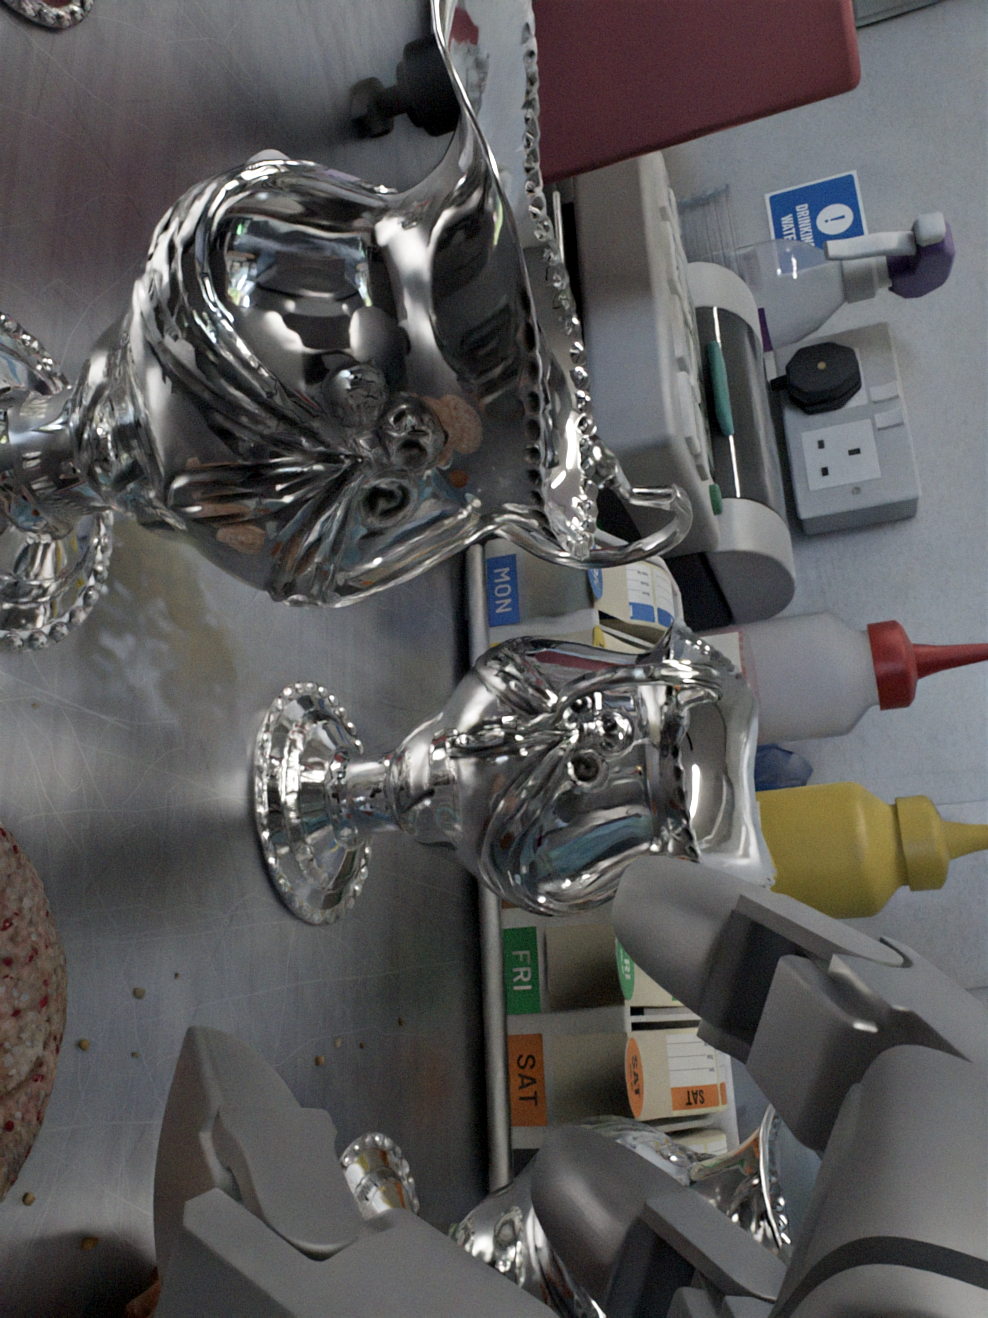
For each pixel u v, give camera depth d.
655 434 0.446
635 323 0.464
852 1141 0.118
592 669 0.273
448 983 0.390
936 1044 0.146
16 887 0.186
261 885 0.284
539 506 0.163
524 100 0.175
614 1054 0.385
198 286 0.156
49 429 0.195
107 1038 0.221
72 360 0.243
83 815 0.224
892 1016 0.153
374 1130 0.321
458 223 0.144
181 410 0.159
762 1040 0.173
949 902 0.736
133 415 0.168
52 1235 0.200
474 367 0.150
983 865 0.735
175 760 0.257
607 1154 0.211
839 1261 0.092
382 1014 0.337
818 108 0.952
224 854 0.270
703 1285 0.181
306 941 0.301
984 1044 0.147
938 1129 0.114
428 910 0.383
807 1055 0.159
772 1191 0.302
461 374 0.153
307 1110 0.138
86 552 0.228
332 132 0.406
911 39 0.941
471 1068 0.398
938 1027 0.149
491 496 0.168
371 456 0.162
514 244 0.128
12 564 0.204
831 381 0.800
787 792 0.520
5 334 0.220
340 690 0.343
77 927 0.218
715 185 0.965
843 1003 0.159
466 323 0.148
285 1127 0.132
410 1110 0.346
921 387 0.847
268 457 0.159
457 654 0.449
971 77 0.911
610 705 0.265
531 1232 0.265
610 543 0.462
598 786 0.260
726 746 0.319
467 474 0.165
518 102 0.174
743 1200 0.253
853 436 0.809
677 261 0.507
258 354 0.156
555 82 0.386
